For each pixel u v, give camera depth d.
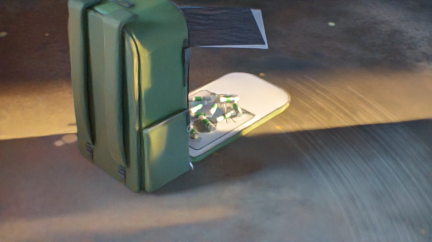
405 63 1.762
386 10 2.057
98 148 1.294
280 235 1.189
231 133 1.425
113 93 1.142
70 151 1.374
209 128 1.421
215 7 2.001
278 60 1.740
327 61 1.748
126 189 1.280
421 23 1.990
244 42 1.811
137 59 1.109
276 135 1.452
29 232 1.165
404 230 1.207
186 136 1.258
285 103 1.536
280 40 1.839
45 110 1.501
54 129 1.439
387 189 1.308
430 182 1.330
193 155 1.355
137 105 1.152
